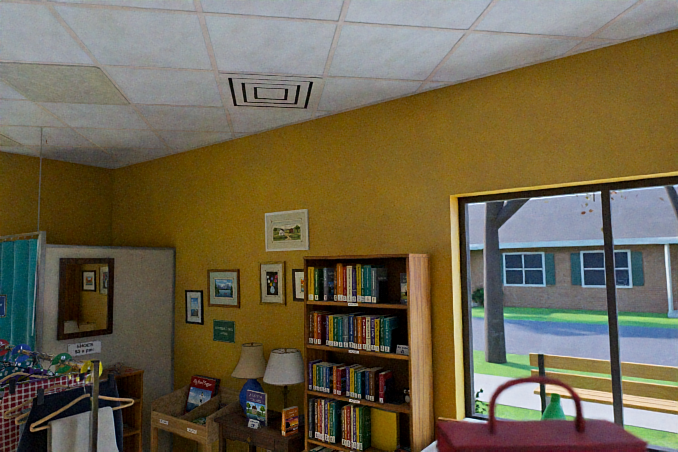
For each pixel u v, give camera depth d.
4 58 2.431
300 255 3.495
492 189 2.671
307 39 2.267
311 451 2.993
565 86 2.472
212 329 4.039
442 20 2.105
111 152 4.440
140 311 4.099
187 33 2.194
